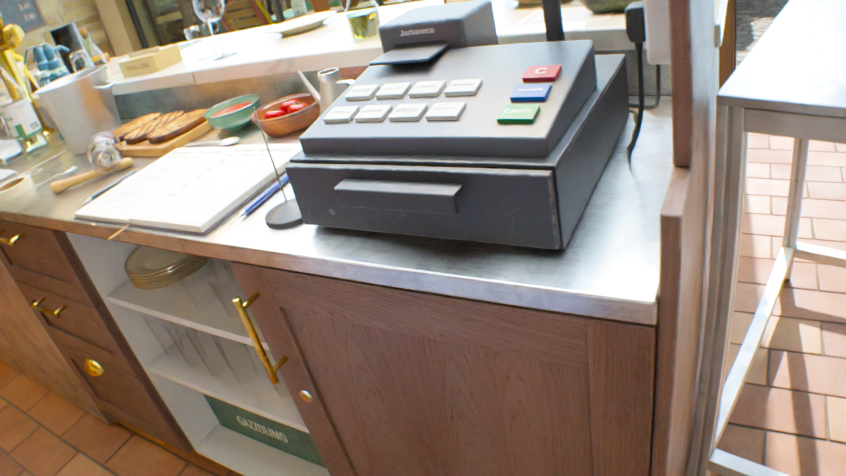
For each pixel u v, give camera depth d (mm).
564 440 707
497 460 801
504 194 601
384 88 766
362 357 818
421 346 739
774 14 4367
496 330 646
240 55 1436
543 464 755
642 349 560
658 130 834
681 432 823
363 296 727
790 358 1458
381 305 719
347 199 678
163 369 1335
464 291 633
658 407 602
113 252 1260
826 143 2393
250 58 1356
